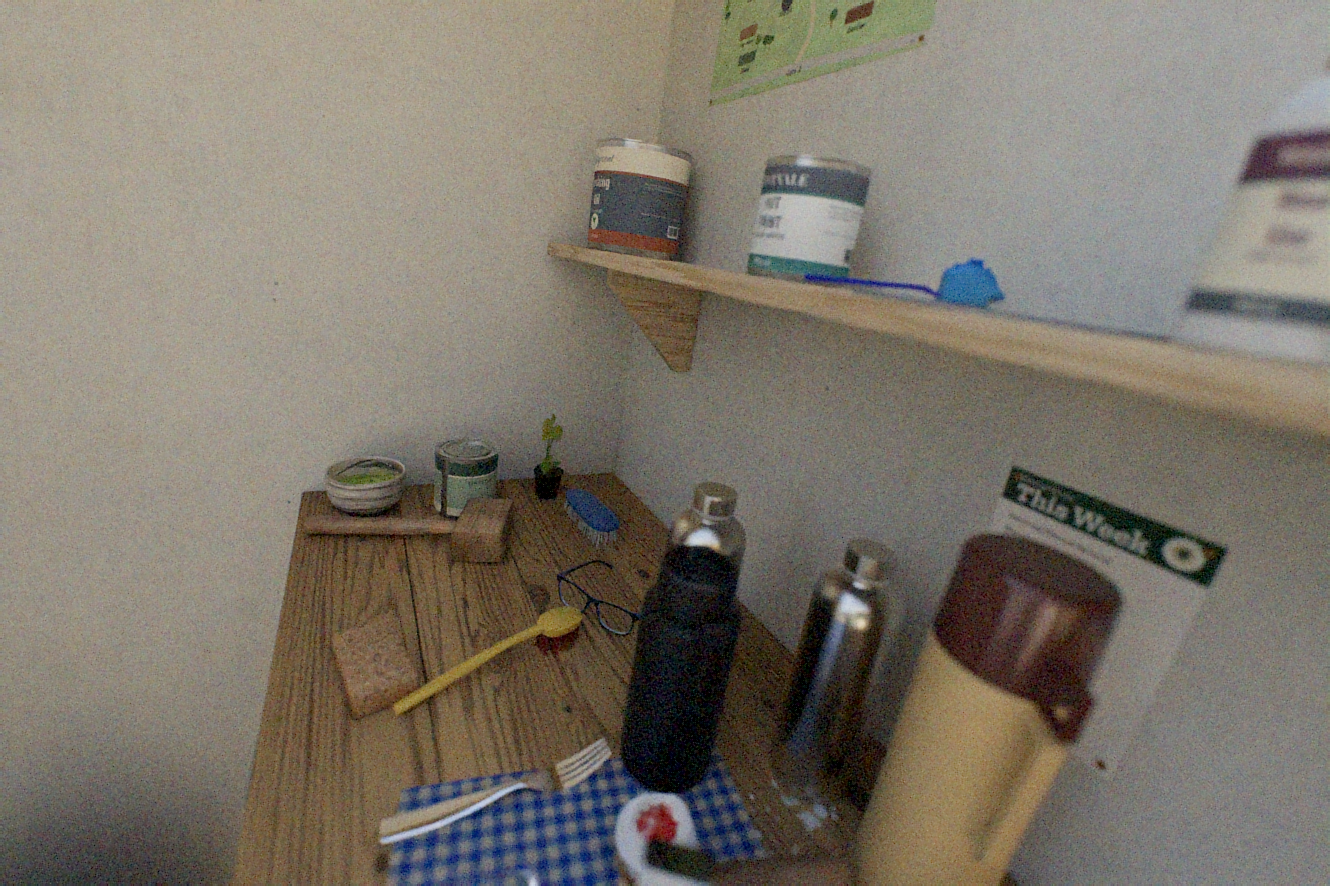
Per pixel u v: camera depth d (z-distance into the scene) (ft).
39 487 2.655
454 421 3.474
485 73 2.936
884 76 1.995
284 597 2.325
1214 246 0.918
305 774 1.619
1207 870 1.264
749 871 1.348
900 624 1.589
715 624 1.540
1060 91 1.501
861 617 1.560
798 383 2.409
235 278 2.736
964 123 1.737
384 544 2.803
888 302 1.223
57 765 3.085
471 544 2.715
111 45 2.295
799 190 1.726
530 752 1.797
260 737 1.709
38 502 2.672
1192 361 0.779
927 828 1.255
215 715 3.393
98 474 2.743
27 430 2.568
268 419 3.002
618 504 3.636
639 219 2.803
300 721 1.782
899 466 1.966
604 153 2.794
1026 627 1.075
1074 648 1.056
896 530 1.981
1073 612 1.038
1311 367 0.859
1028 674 1.086
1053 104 1.516
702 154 3.041
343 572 2.541
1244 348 0.880
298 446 3.113
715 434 2.974
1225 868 1.237
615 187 2.782
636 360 3.798
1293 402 0.696
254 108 2.562
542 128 3.152
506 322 3.419
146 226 2.526
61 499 2.708
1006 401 1.638
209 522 3.035
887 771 1.375
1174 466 1.304
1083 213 1.458
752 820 1.684
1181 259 1.287
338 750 1.706
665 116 3.393
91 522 2.793
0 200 2.296
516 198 3.211
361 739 1.752
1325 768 1.106
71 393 2.597
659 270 2.138
